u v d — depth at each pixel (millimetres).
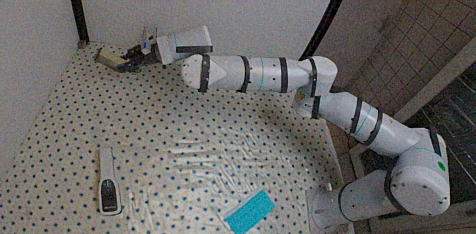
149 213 478
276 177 520
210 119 743
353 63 1234
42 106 786
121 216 469
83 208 482
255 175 542
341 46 1225
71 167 591
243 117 737
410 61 713
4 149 548
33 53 709
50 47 823
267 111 746
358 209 231
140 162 616
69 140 673
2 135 545
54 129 705
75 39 1049
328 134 605
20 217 425
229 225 422
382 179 204
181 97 835
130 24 1009
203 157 620
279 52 913
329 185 405
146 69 969
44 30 766
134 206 496
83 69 967
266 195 476
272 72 482
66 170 580
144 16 962
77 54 1053
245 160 593
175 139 683
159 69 968
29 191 502
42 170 570
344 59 1264
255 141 646
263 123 703
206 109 781
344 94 384
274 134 657
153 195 524
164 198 515
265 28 852
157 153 642
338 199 311
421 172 121
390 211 157
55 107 787
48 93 831
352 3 1015
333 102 398
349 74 1304
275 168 548
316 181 465
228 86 533
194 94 845
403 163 171
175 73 946
